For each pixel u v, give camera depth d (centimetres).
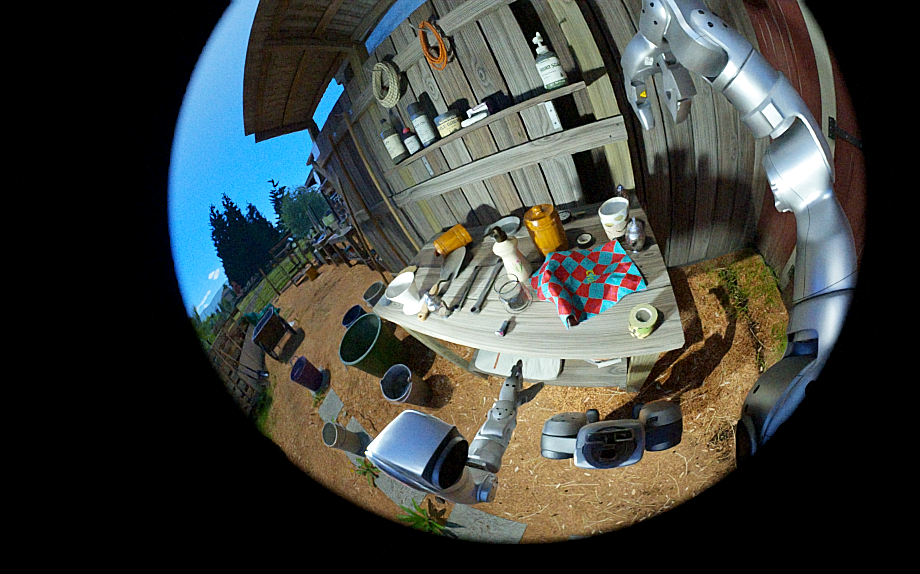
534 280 50.2
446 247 72.9
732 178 69.7
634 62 18.1
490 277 57.9
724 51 6.9
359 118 92.7
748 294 59.0
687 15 7.6
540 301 44.8
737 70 6.7
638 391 57.8
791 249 38.3
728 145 63.6
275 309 276.7
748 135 55.9
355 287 262.5
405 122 86.8
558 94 50.4
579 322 35.8
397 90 68.6
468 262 71.0
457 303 52.5
